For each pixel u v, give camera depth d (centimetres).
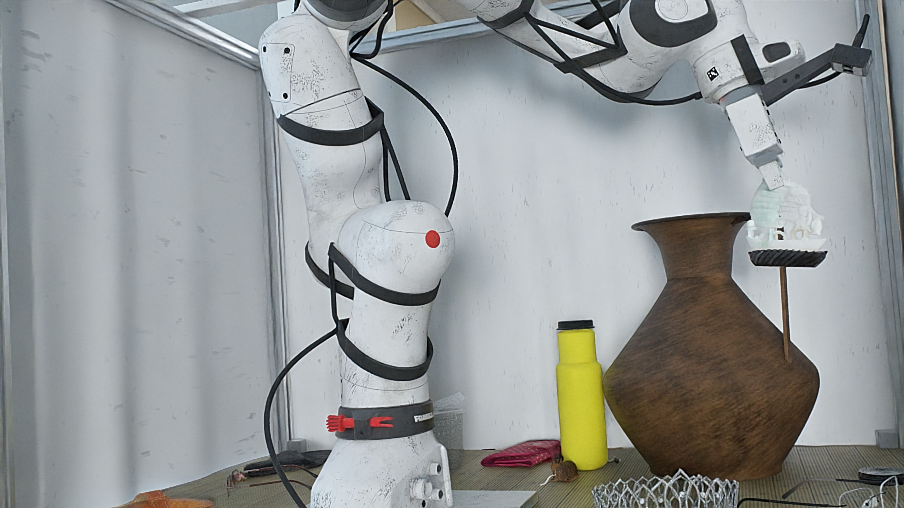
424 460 101.2
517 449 146.2
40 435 117.1
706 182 152.4
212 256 161.2
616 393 124.7
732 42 106.1
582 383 134.5
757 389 114.4
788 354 118.0
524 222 162.8
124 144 139.8
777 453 119.9
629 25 105.6
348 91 103.5
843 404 143.9
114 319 133.7
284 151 179.6
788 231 147.4
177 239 150.9
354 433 100.5
